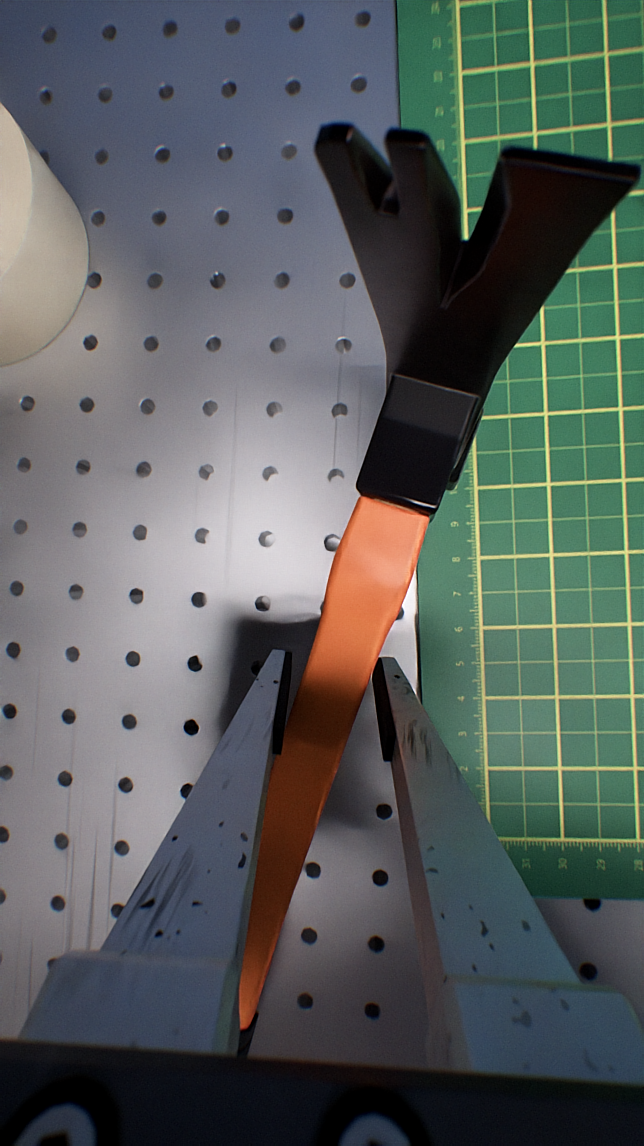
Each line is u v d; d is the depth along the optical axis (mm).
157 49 182
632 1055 52
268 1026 176
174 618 180
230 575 179
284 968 176
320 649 114
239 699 178
